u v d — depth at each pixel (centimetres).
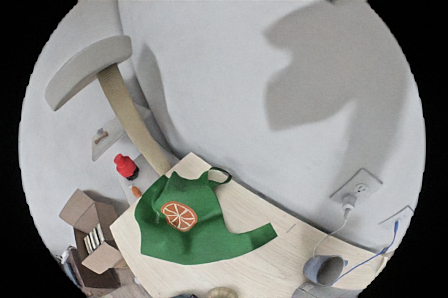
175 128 58.8
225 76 21.3
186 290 17.1
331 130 13.8
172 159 66.8
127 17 23.4
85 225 40.4
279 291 14.3
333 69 9.1
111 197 66.6
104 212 48.5
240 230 29.9
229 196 37.7
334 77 9.6
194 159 49.5
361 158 11.3
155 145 45.8
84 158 44.4
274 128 21.6
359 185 12.5
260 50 14.0
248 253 24.9
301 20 7.5
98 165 53.9
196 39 18.7
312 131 16.4
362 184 11.9
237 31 13.7
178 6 13.9
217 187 40.3
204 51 19.9
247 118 24.7
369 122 8.3
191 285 18.5
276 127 21.2
